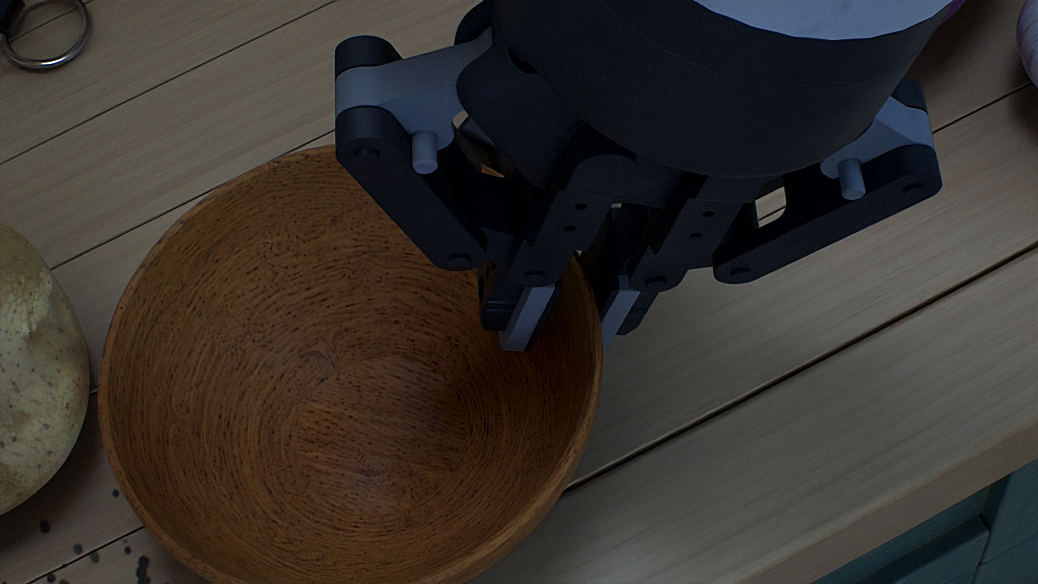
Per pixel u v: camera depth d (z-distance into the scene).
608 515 0.432
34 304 0.429
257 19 0.519
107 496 0.451
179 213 0.489
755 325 0.452
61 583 0.439
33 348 0.424
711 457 0.436
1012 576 0.646
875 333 0.447
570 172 0.333
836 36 0.265
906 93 0.364
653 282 0.388
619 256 0.397
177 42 0.518
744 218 0.388
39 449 0.422
